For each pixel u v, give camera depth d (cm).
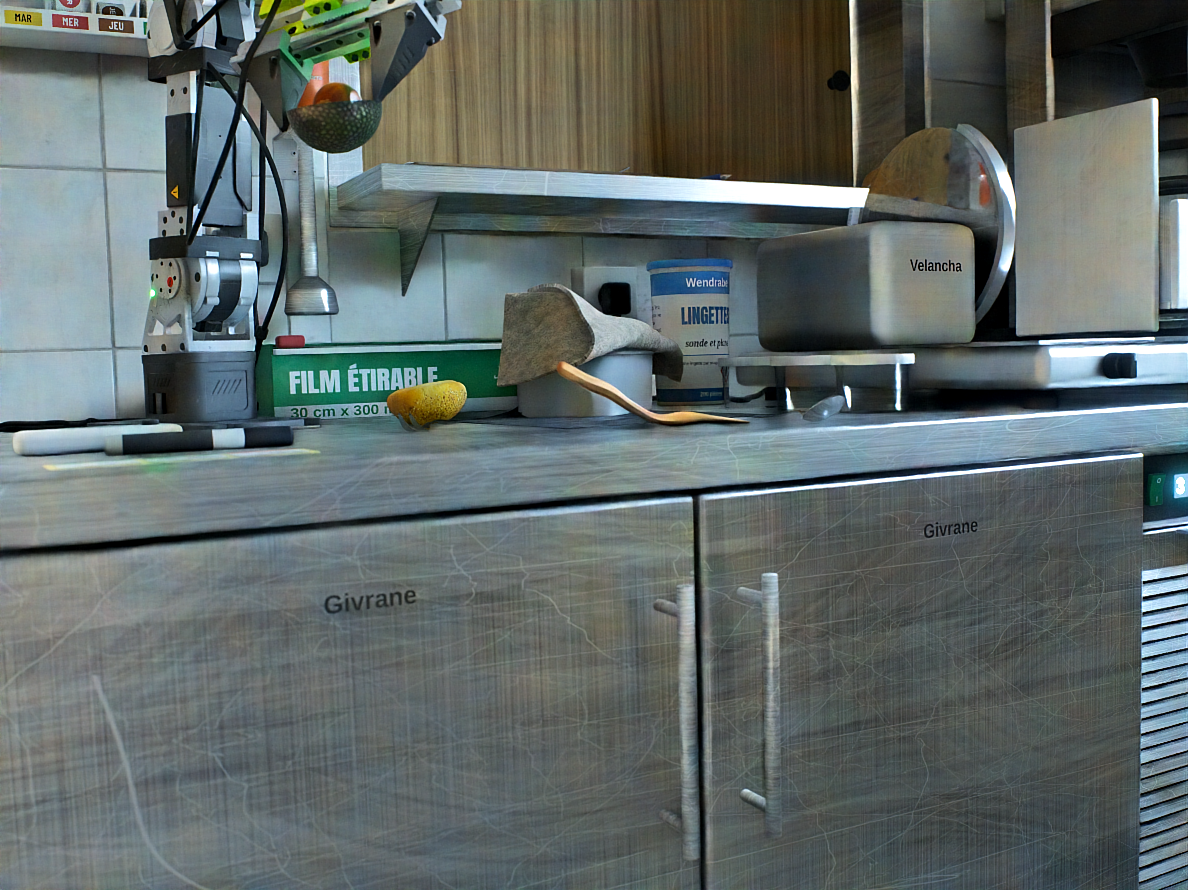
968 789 105.5
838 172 201.1
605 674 87.6
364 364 135.5
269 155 108.2
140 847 72.9
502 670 83.8
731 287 176.6
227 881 75.5
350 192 143.8
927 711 102.7
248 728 75.7
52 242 133.7
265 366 133.4
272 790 76.6
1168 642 125.5
